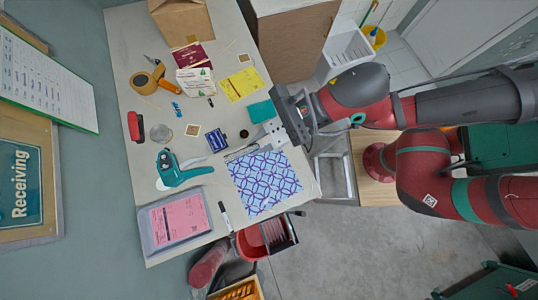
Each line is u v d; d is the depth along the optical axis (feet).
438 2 5.829
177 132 2.701
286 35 4.021
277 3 3.404
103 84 2.625
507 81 0.984
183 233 2.292
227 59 3.132
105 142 2.270
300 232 4.968
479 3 4.999
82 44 2.485
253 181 2.543
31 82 1.535
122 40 3.138
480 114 1.061
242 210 2.427
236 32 3.317
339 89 1.135
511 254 4.681
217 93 2.863
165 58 3.074
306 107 1.186
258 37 3.827
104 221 1.874
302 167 2.640
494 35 4.937
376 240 5.006
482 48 5.203
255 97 2.941
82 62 2.365
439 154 1.659
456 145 1.712
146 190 2.440
